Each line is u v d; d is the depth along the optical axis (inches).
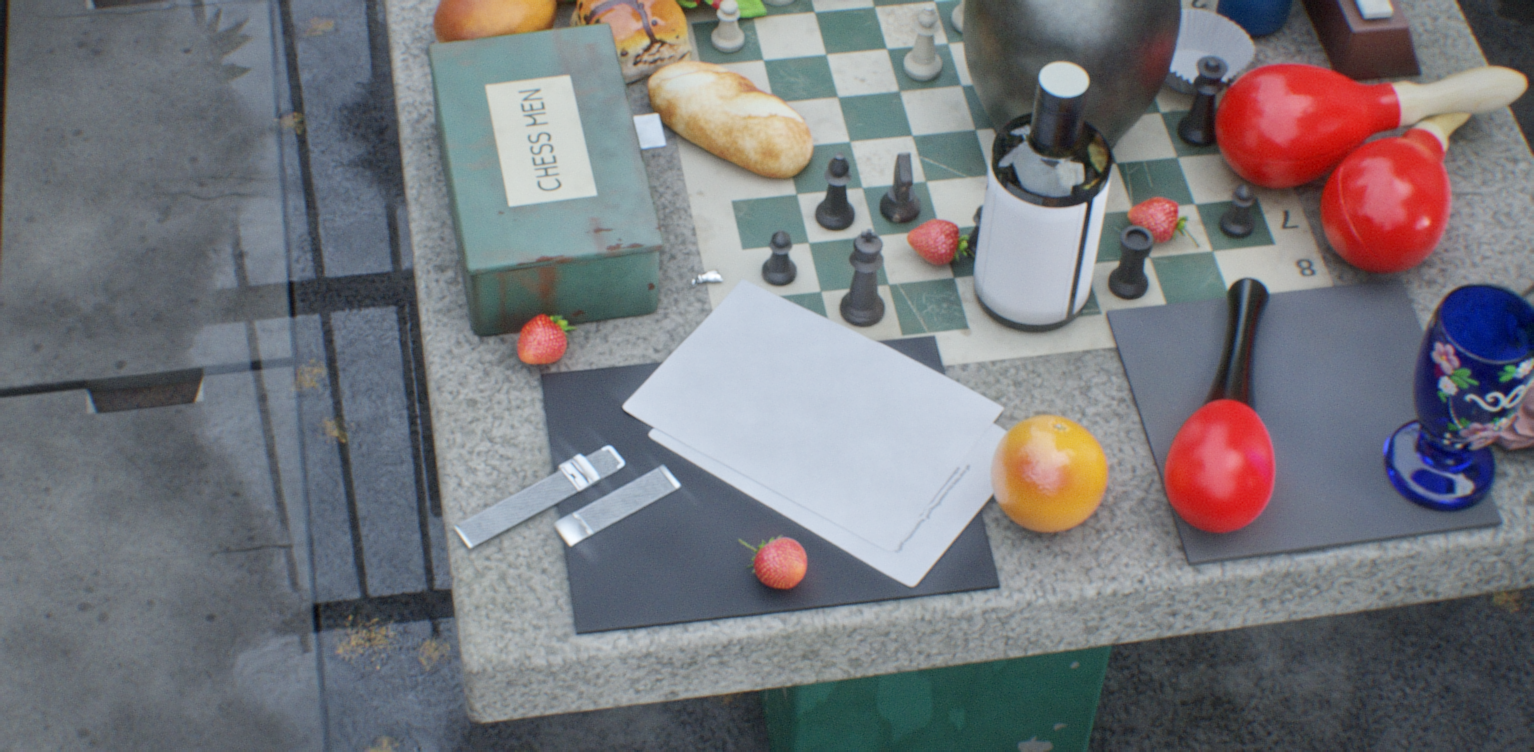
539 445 70.11
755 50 80.01
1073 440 67.05
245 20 121.75
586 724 97.93
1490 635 101.55
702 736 97.75
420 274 73.93
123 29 121.19
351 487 104.63
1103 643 69.51
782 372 71.68
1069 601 67.73
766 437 70.24
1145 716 98.82
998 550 68.34
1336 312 73.70
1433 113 76.78
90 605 100.59
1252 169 75.25
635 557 67.70
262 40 120.91
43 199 114.16
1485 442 67.46
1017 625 68.15
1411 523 69.01
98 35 120.90
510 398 71.10
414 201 75.68
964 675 90.21
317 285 111.39
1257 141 74.64
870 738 92.31
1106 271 74.65
